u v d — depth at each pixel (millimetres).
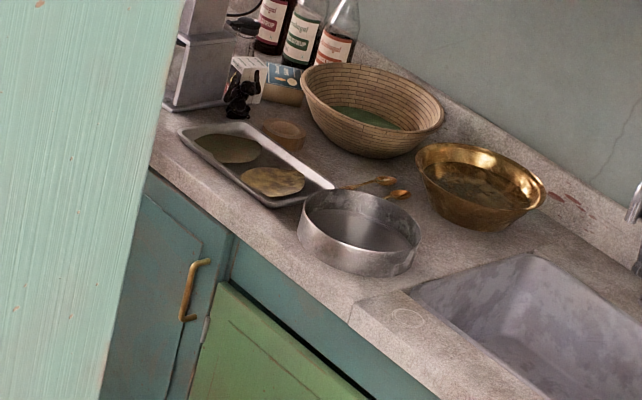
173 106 2498
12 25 312
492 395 1954
